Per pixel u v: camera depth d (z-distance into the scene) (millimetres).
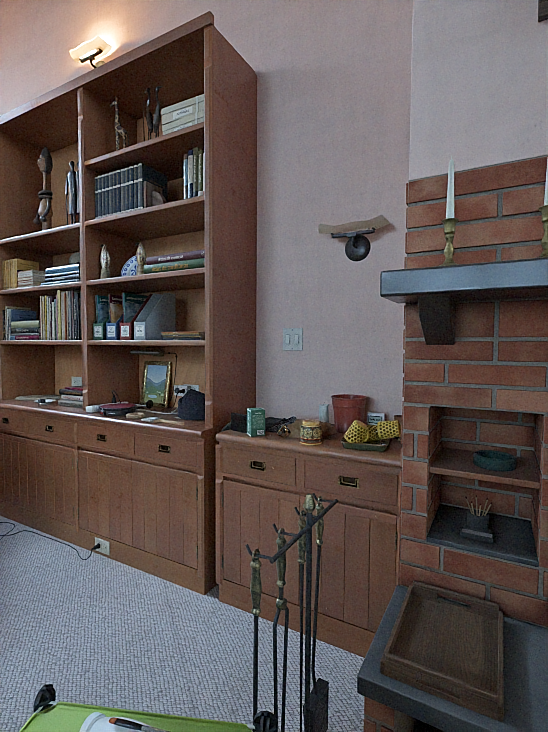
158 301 2193
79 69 2830
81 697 1325
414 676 897
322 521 1060
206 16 1786
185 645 1556
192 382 2429
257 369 2210
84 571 2058
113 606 1785
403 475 1258
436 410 1324
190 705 1298
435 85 1175
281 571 873
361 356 1923
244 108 2043
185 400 2121
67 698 1321
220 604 1803
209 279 1846
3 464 2674
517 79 1076
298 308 2075
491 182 1111
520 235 1080
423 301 1076
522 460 1319
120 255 2490
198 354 2398
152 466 2000
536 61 1054
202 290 2364
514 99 1081
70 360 2994
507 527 1305
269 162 2124
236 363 2046
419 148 1203
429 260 1196
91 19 2750
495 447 1400
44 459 2447
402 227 1808
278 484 1651
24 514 2574
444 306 1057
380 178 1847
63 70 2916
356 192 1904
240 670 1439
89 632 1623
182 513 1915
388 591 1446
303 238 2046
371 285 1886
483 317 1132
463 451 1427
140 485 2047
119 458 2117
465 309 1154
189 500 1890
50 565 2112
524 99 1070
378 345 1881
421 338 1221
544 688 898
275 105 2094
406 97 1778
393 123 1809
